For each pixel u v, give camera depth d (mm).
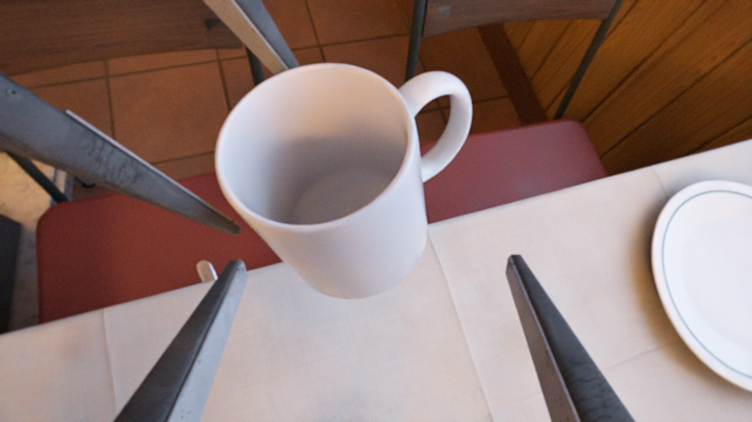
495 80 1405
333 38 1360
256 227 157
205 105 1206
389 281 222
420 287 354
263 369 313
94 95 1163
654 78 874
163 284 593
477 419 324
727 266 401
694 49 779
